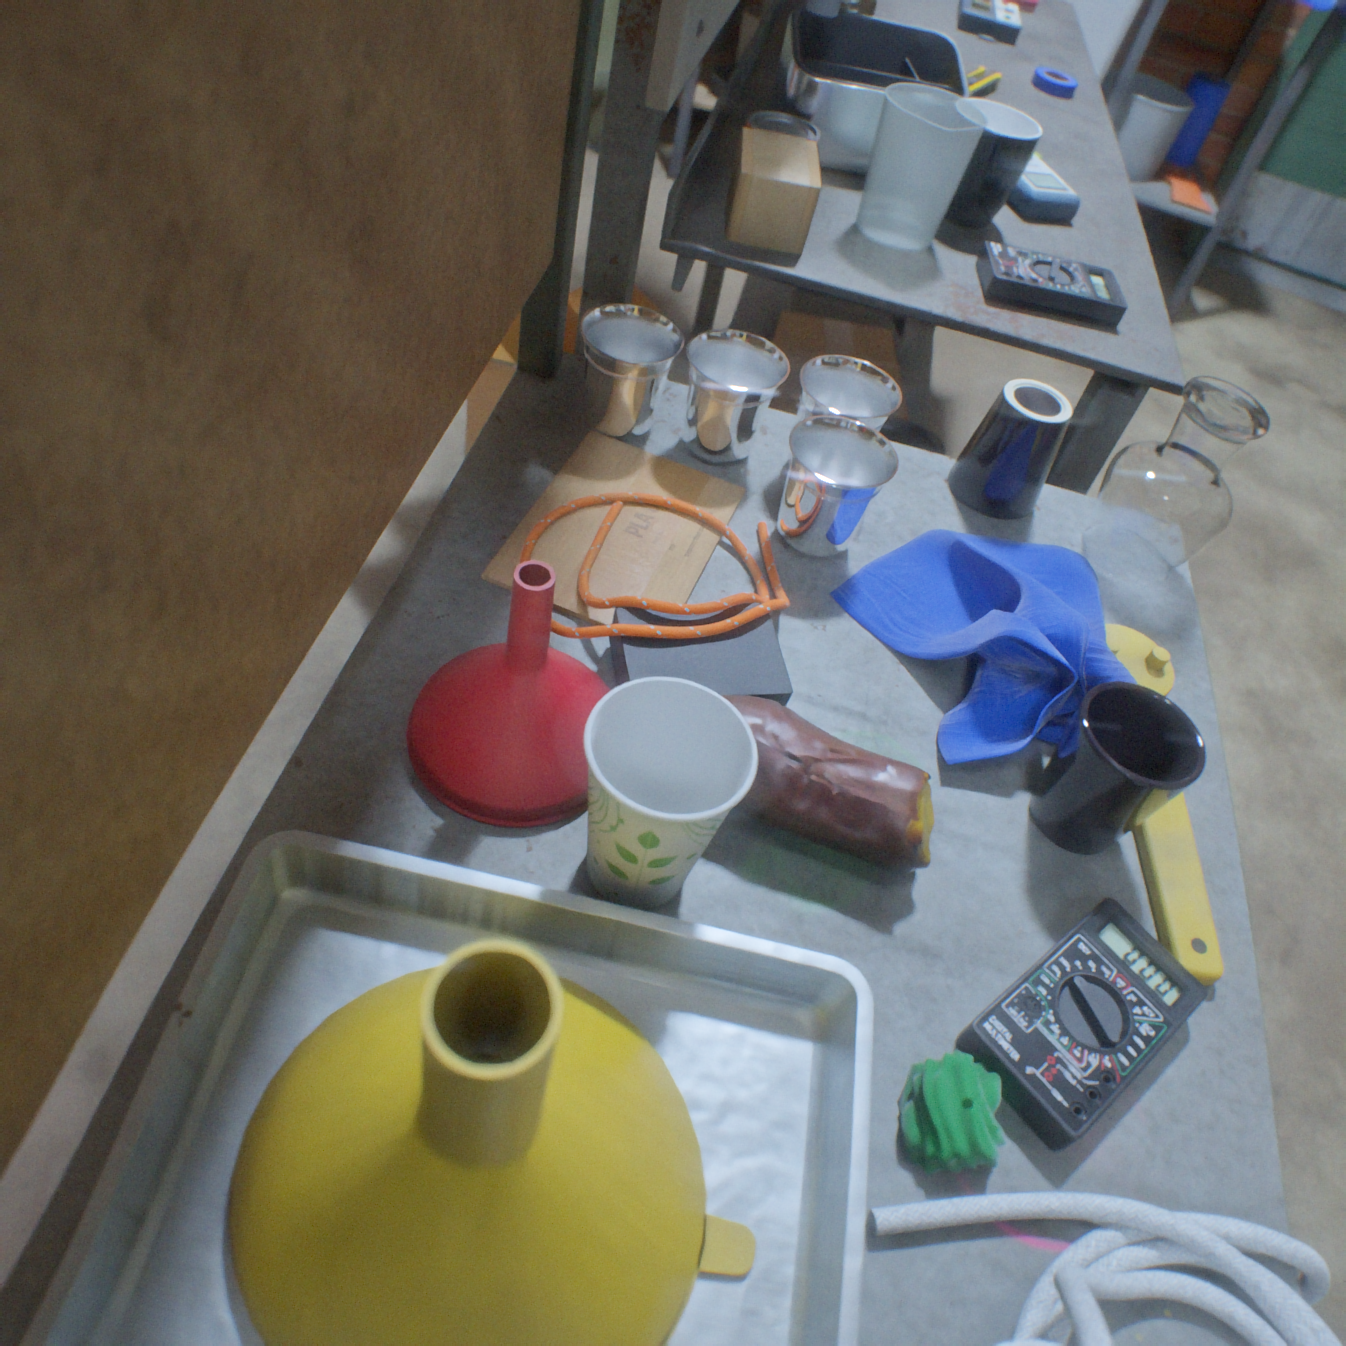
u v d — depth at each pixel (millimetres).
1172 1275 441
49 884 307
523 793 540
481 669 543
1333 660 2017
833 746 548
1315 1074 1415
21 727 273
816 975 492
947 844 590
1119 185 1144
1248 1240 450
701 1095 473
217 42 266
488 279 593
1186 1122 503
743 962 494
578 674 566
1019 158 922
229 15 267
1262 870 1641
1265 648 2001
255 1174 394
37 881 300
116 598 304
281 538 410
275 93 305
